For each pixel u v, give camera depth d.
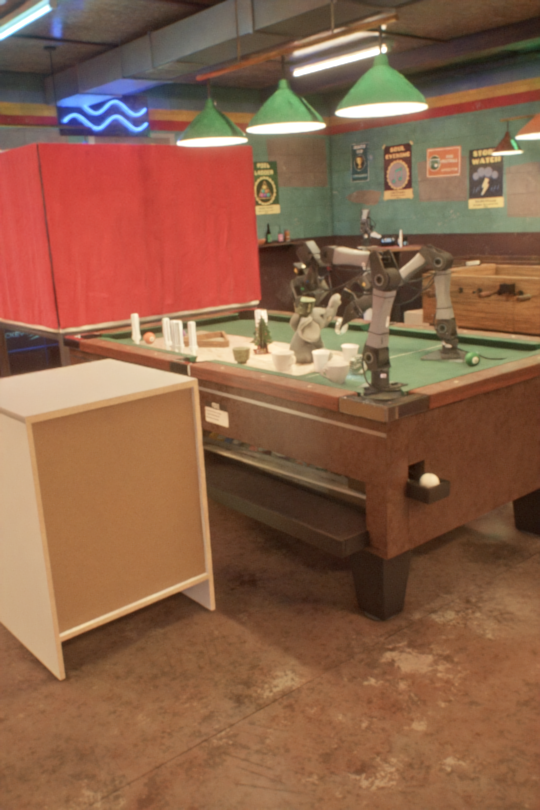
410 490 2.333
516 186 7.501
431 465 2.412
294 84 8.127
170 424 2.465
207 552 2.631
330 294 9.770
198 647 2.467
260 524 3.414
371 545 2.392
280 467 2.870
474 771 1.866
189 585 2.601
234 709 2.148
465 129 7.828
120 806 1.815
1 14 4.989
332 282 9.759
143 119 7.701
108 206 4.128
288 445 2.627
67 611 2.321
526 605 2.613
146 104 7.696
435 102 8.049
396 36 6.199
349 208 9.321
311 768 1.905
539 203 7.346
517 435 2.704
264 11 4.536
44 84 7.019
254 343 3.638
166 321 3.542
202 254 4.571
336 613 2.628
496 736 1.983
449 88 7.882
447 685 2.203
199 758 1.961
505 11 5.668
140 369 2.696
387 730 2.028
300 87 8.065
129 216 4.225
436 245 8.402
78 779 1.911
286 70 7.537
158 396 2.418
